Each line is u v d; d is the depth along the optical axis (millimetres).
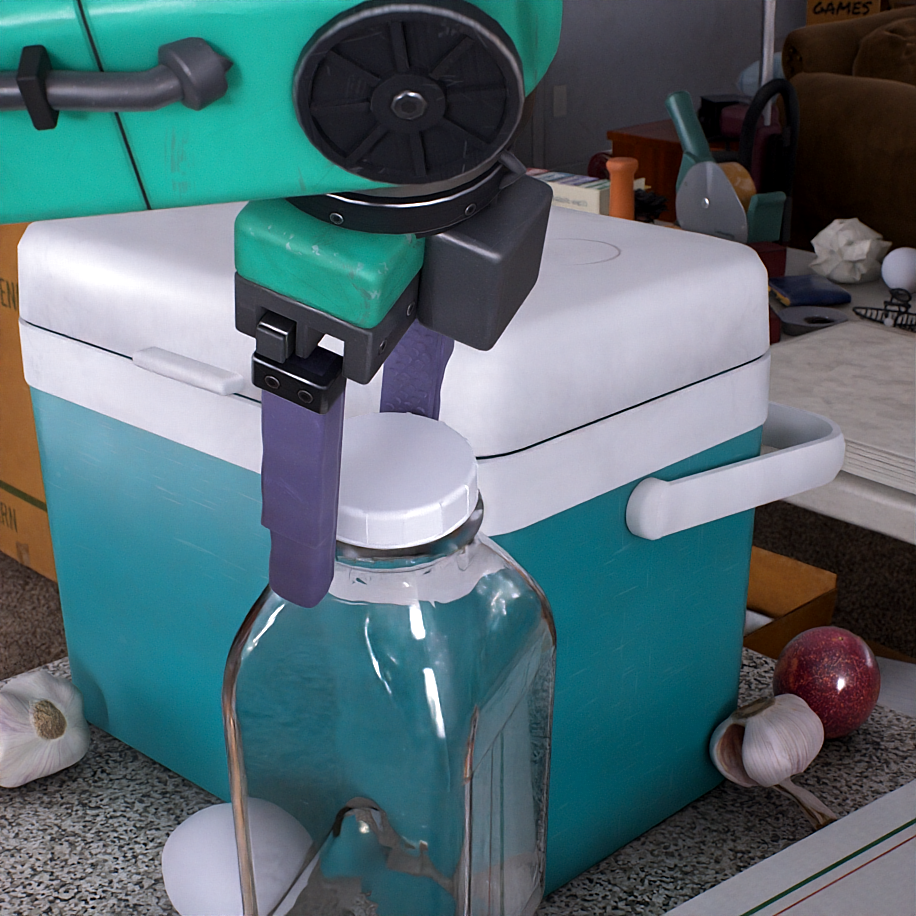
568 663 797
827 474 891
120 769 954
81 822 905
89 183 324
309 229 413
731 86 7106
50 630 3166
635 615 826
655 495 791
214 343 807
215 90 301
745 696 1021
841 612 3181
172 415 844
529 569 757
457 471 524
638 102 6752
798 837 883
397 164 320
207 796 927
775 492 860
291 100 310
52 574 3337
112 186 325
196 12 295
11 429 3309
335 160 317
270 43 300
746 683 1036
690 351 802
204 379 799
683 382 803
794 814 903
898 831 808
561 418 746
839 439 899
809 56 4461
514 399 723
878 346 2104
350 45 298
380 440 537
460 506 519
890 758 954
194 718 915
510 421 724
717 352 818
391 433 540
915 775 937
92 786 938
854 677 939
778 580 2578
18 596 3294
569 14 6378
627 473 788
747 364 840
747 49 7115
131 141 316
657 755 874
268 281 423
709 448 833
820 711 943
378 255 409
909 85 4307
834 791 923
